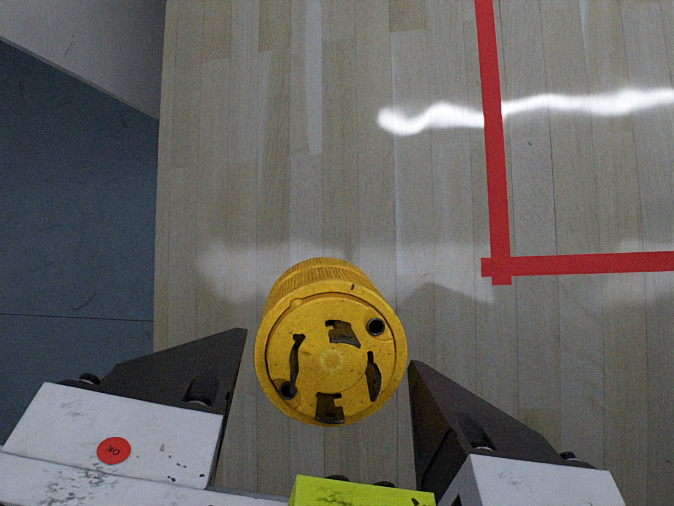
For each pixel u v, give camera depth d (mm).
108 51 924
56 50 805
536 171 415
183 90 530
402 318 441
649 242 385
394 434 436
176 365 138
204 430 111
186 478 100
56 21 802
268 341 180
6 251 1619
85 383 117
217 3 526
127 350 1436
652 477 370
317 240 470
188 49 532
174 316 512
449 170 438
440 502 133
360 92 468
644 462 373
